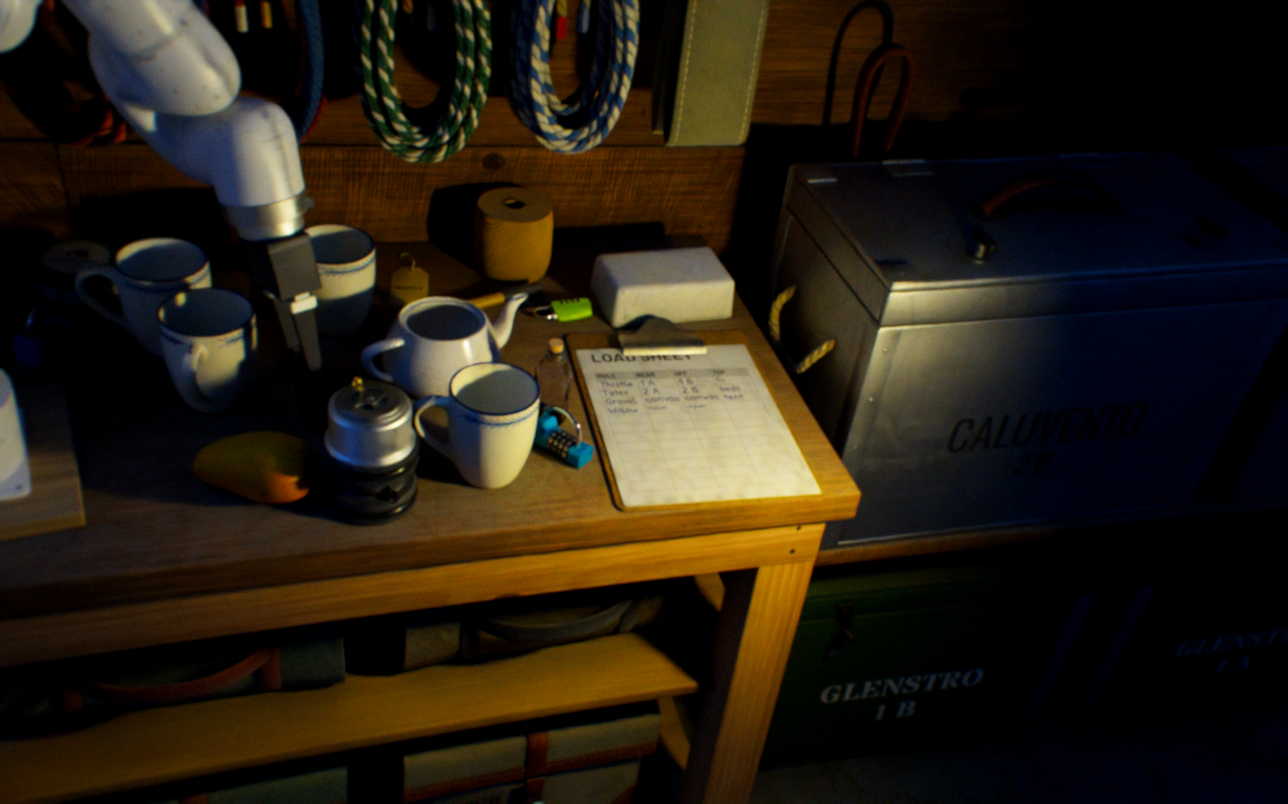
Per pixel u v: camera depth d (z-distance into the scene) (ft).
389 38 4.087
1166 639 6.716
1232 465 5.663
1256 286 4.881
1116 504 5.500
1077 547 6.232
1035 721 6.836
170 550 3.659
